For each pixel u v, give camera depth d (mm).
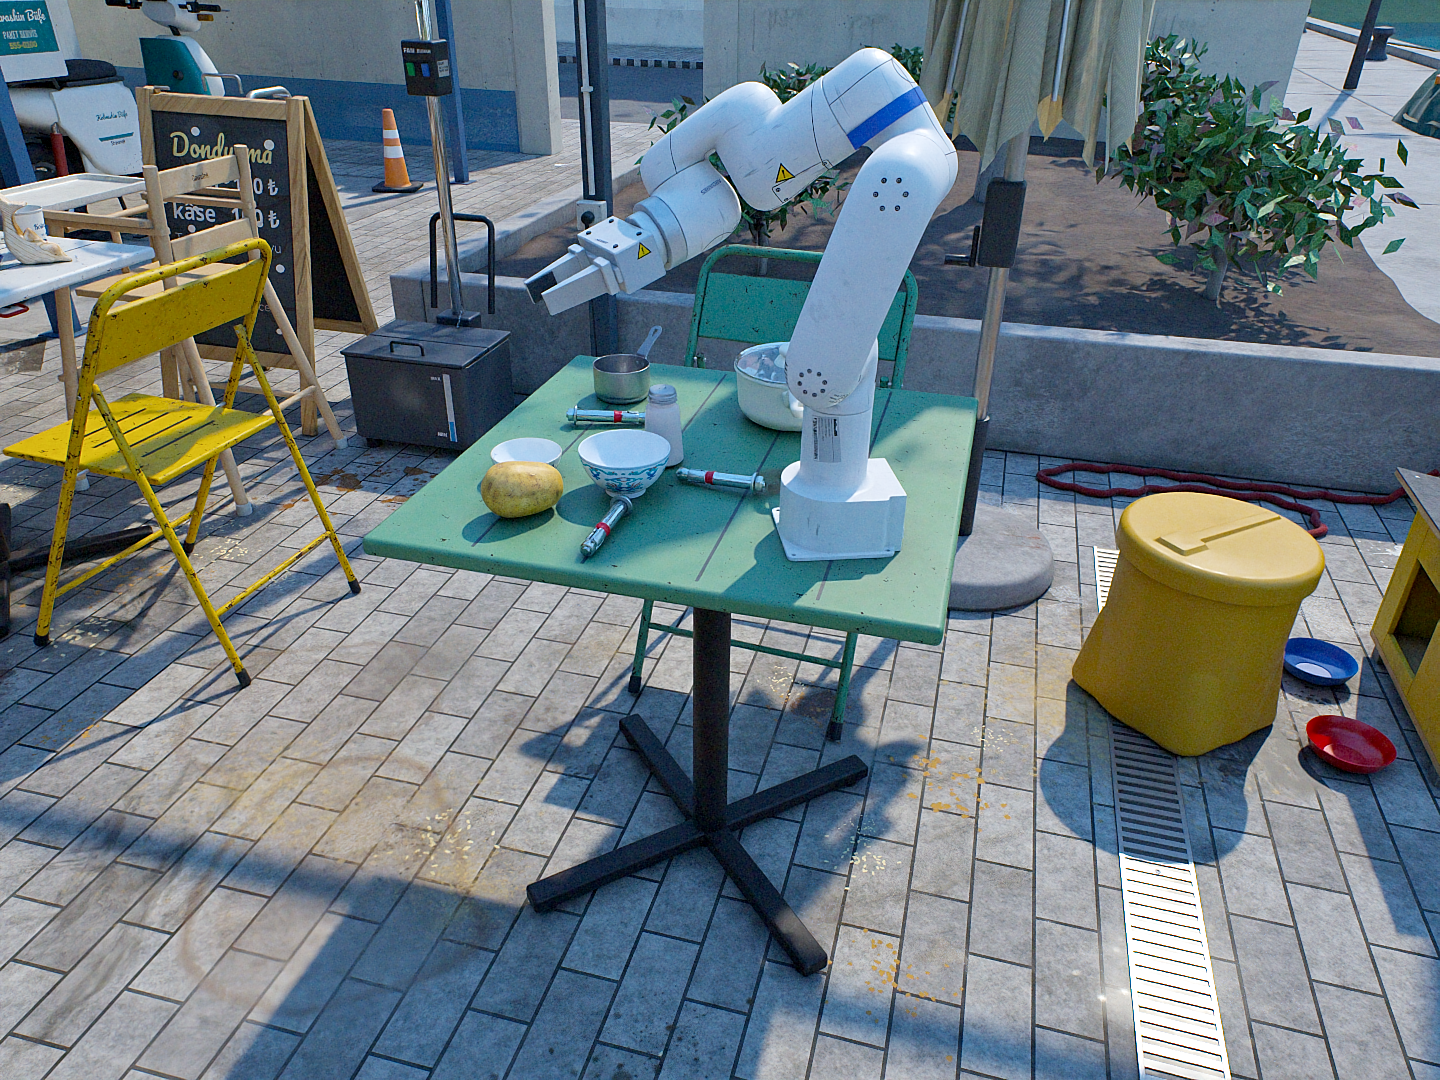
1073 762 2037
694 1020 1538
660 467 1346
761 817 1864
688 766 2010
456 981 1592
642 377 1650
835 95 1031
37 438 2195
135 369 3819
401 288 3591
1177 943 1668
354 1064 1476
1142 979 1611
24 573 2594
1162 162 3645
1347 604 2549
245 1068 1471
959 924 1695
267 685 2216
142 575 2592
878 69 1016
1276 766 2037
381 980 1592
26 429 3342
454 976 1599
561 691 2208
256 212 3178
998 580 2486
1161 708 2045
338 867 1784
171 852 1811
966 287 3818
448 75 3012
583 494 1385
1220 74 6527
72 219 2615
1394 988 1612
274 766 1999
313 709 2148
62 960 1623
